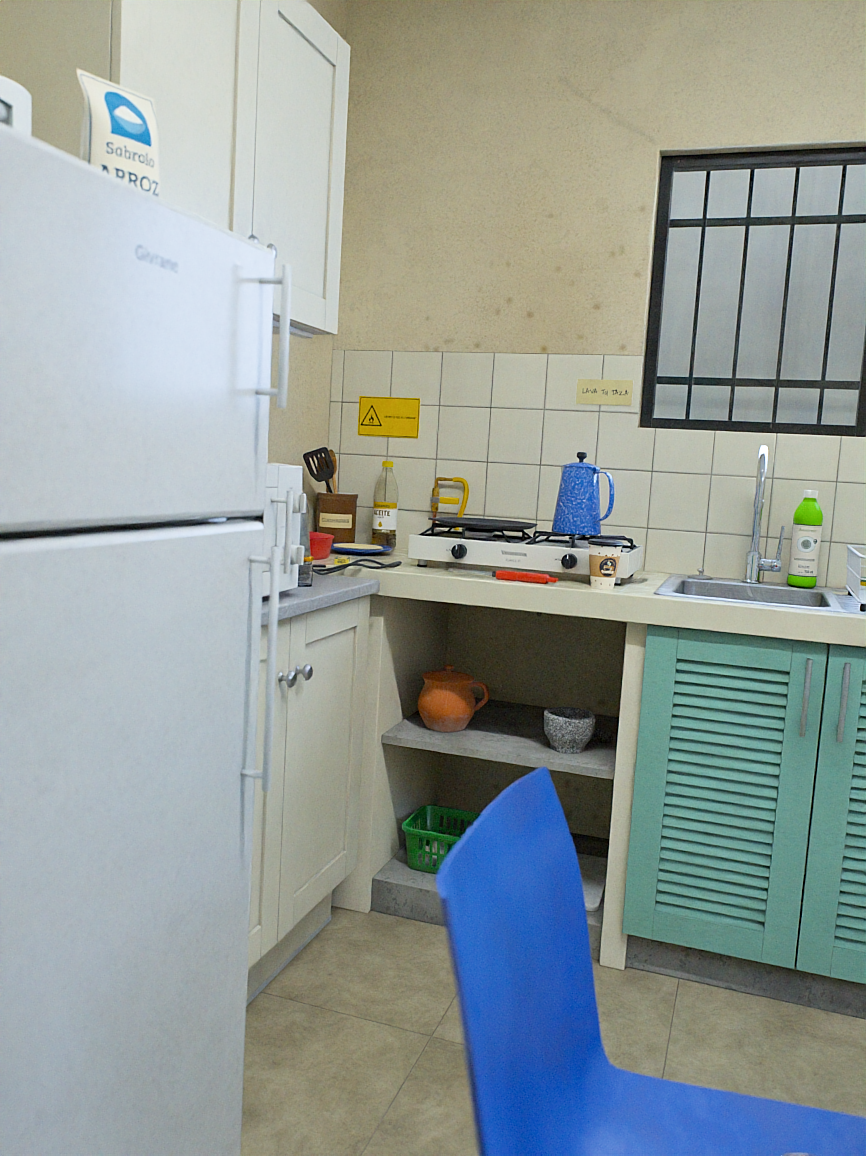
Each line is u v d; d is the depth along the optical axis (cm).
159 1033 120.2
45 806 96.4
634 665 220.8
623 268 267.5
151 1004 117.9
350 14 287.0
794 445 256.8
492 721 265.2
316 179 214.8
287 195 203.0
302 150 207.5
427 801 289.4
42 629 93.7
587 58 265.9
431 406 289.2
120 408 102.0
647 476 270.1
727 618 209.5
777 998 218.6
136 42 151.4
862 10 242.9
